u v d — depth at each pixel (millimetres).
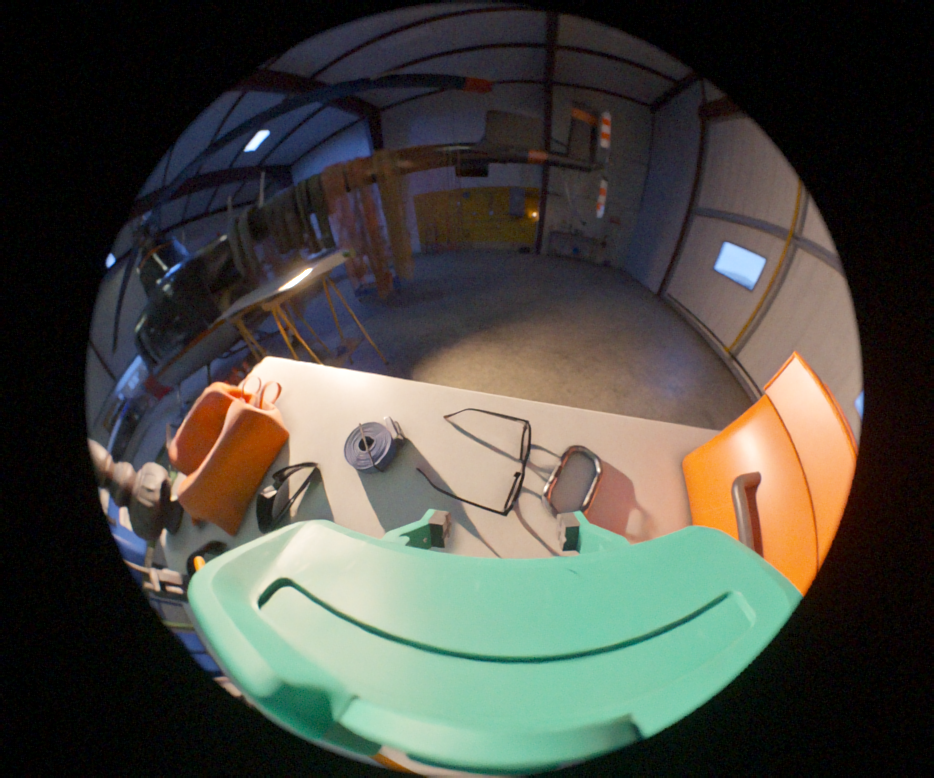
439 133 3292
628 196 3534
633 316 2583
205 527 119
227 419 192
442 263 4899
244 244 876
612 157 2754
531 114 2386
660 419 1262
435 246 6174
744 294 1202
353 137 3128
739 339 1454
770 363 882
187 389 1915
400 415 317
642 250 4099
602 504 204
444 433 292
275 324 3224
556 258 5557
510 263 4667
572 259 5688
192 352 1012
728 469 119
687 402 1350
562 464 240
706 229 1595
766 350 939
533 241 5832
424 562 53
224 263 879
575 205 4448
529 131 690
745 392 1341
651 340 2094
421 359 1866
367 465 231
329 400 345
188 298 680
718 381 1522
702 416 1217
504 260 4955
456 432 293
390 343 2100
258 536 153
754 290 981
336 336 2351
